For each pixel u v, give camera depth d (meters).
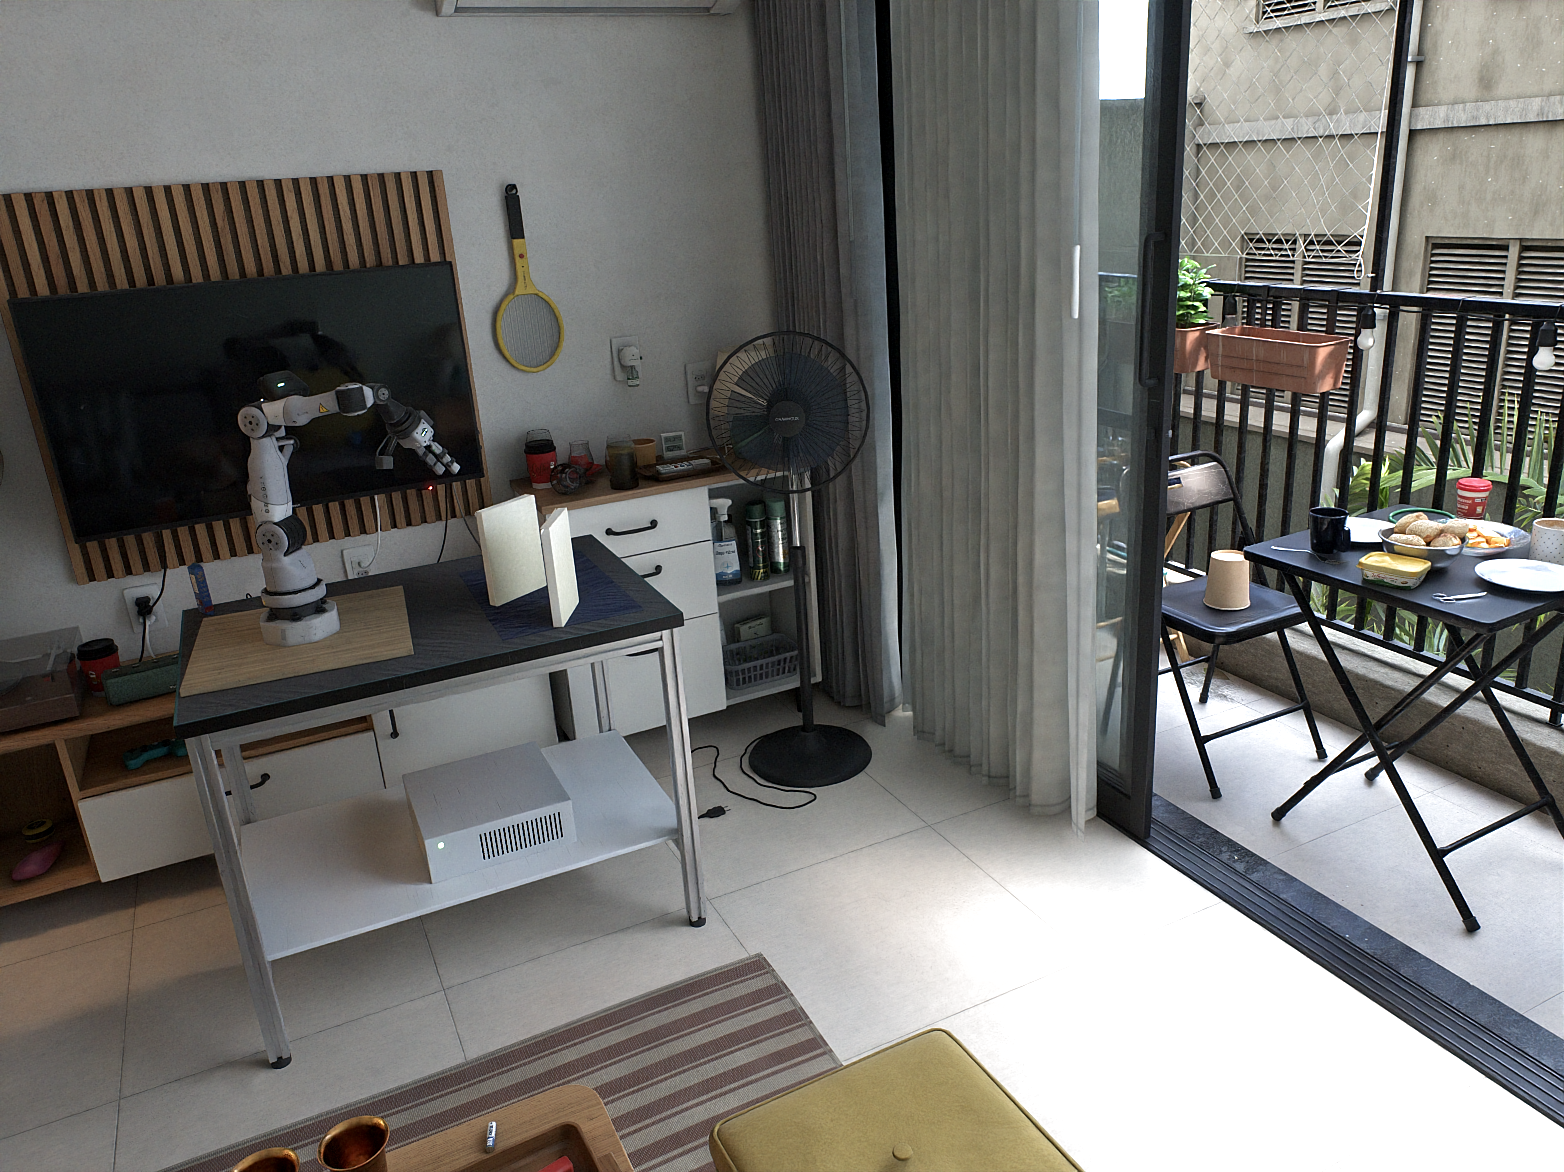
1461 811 2.856
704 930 2.589
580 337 3.263
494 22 2.943
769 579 3.440
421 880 2.436
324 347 2.809
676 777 2.469
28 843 2.882
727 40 3.220
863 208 3.009
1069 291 2.431
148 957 2.620
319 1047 2.306
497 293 3.129
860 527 3.280
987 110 2.519
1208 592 3.052
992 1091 1.539
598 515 3.063
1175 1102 2.040
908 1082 1.555
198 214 2.747
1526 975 2.290
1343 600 7.738
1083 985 2.341
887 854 2.831
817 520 3.475
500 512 2.422
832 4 2.844
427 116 2.933
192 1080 2.240
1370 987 2.277
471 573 2.678
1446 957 2.354
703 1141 2.012
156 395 2.677
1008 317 2.585
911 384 2.990
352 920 2.315
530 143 3.062
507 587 2.468
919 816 2.987
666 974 2.453
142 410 2.672
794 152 3.156
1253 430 8.108
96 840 2.689
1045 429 2.579
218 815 2.078
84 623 2.899
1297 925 2.471
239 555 2.994
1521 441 2.815
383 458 2.186
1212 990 2.304
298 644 2.270
